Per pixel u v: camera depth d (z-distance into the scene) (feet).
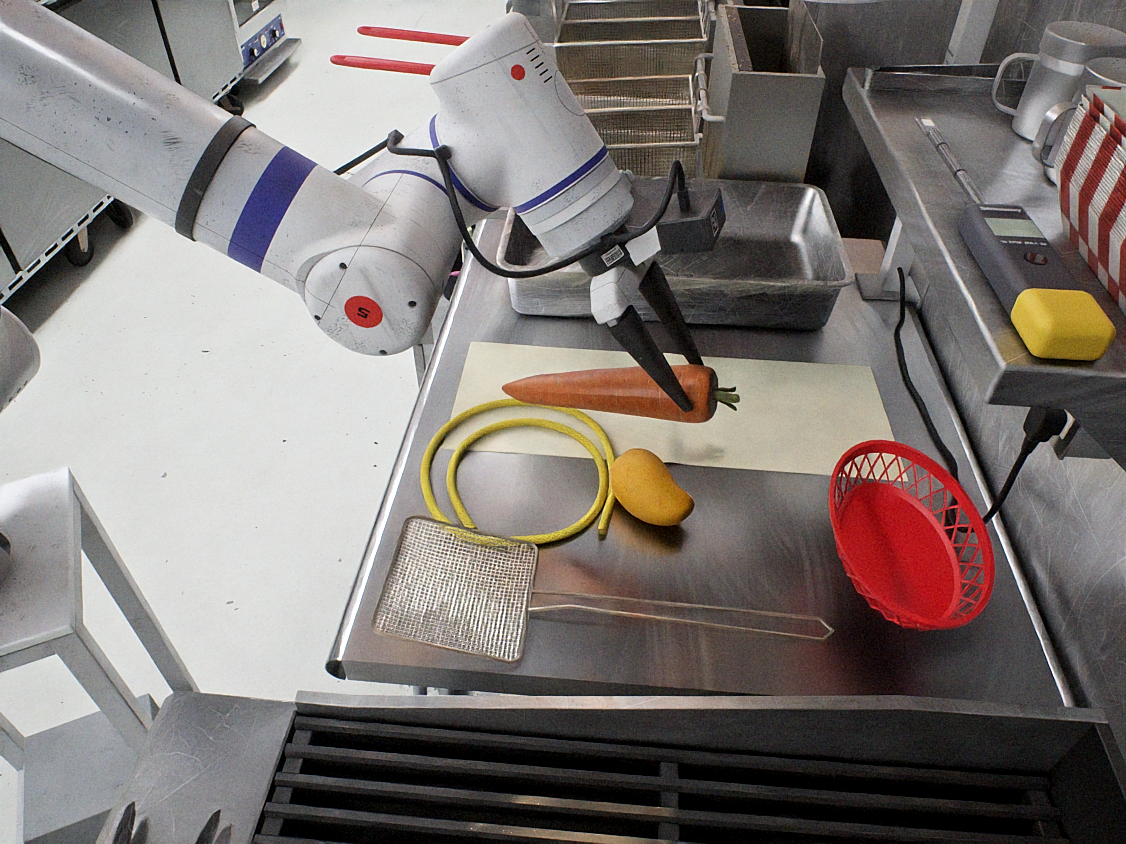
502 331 3.983
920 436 3.455
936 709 2.029
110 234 10.380
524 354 3.842
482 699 2.226
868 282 4.329
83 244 9.665
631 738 2.254
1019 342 1.721
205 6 11.892
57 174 8.933
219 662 5.814
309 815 2.083
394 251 1.951
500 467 3.285
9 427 7.633
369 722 2.324
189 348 8.589
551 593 2.783
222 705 2.340
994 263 1.846
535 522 3.070
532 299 3.980
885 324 4.073
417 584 2.751
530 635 2.701
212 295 9.347
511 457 3.329
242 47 13.467
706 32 5.915
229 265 9.840
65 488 3.669
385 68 4.644
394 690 5.675
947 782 2.179
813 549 2.989
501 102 2.136
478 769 2.183
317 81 14.557
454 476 3.206
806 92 4.242
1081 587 2.627
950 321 1.937
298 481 7.164
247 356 8.497
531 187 2.246
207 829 2.006
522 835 2.053
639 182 4.549
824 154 6.530
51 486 3.677
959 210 2.168
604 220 2.293
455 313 4.093
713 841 2.197
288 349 8.596
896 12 4.898
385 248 1.941
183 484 7.116
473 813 2.259
